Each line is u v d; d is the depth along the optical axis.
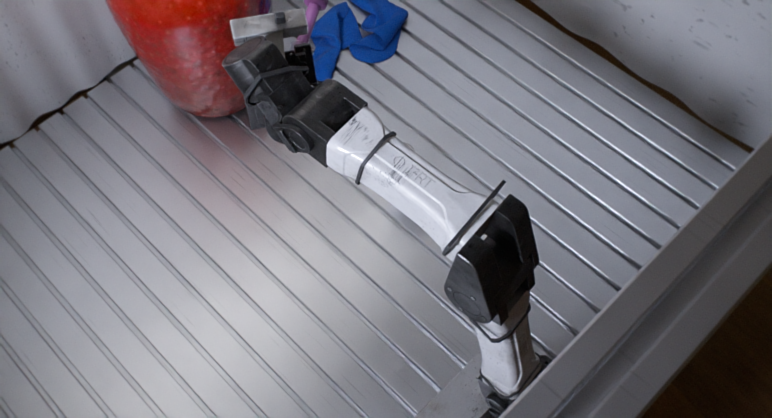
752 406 1.903
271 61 0.865
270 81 0.868
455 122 1.450
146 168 1.419
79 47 1.436
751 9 1.219
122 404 1.201
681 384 1.935
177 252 1.330
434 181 0.816
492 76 1.502
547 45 1.542
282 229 1.347
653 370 0.330
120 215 1.384
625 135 1.424
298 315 1.266
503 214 0.800
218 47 1.259
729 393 1.920
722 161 1.393
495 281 0.814
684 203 1.349
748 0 1.215
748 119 1.363
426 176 0.818
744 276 0.351
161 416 1.202
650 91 1.472
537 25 1.564
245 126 1.461
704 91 1.396
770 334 1.993
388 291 1.282
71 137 1.459
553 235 1.327
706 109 1.416
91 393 1.223
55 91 1.464
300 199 1.376
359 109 0.850
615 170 1.387
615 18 1.456
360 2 1.589
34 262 1.329
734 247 0.368
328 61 1.509
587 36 1.537
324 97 0.853
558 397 0.326
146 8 1.179
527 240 0.832
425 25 1.572
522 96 1.475
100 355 1.242
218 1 1.187
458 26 1.568
